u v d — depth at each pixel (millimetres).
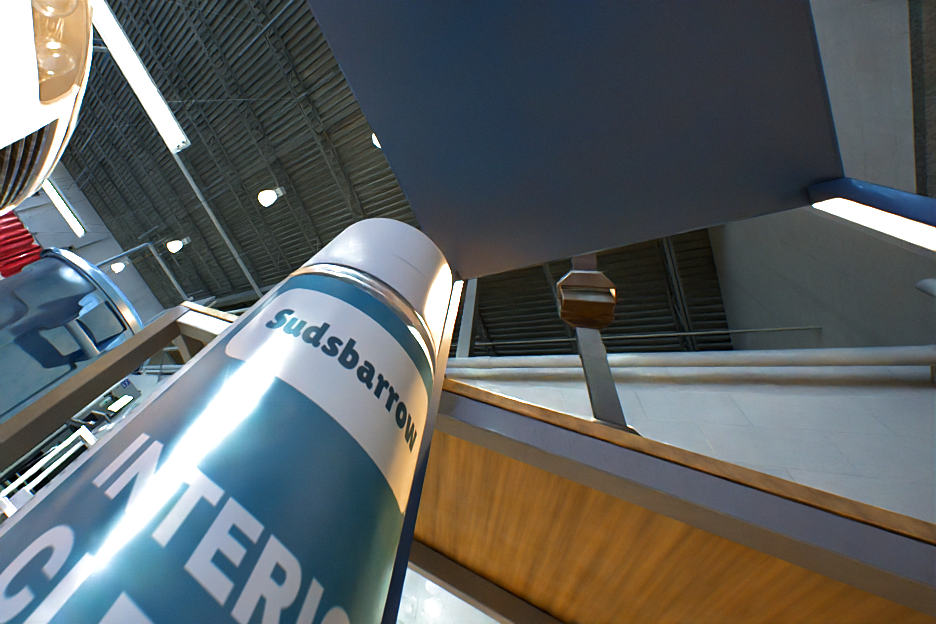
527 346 6205
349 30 420
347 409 56
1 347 803
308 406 53
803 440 1382
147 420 50
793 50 266
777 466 1348
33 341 848
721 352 1680
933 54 1489
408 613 1451
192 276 11095
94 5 3041
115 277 12181
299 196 7210
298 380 56
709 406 1648
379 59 418
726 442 1491
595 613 413
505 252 453
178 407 51
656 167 338
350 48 429
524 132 379
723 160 313
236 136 7346
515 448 305
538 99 359
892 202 237
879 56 1729
